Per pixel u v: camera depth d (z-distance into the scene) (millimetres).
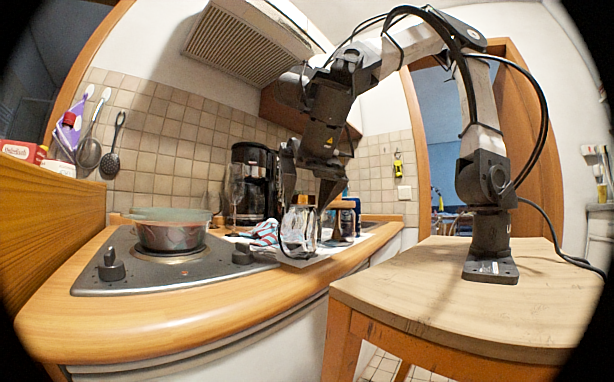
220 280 182
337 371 133
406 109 935
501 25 349
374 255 481
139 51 397
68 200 121
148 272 155
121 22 284
